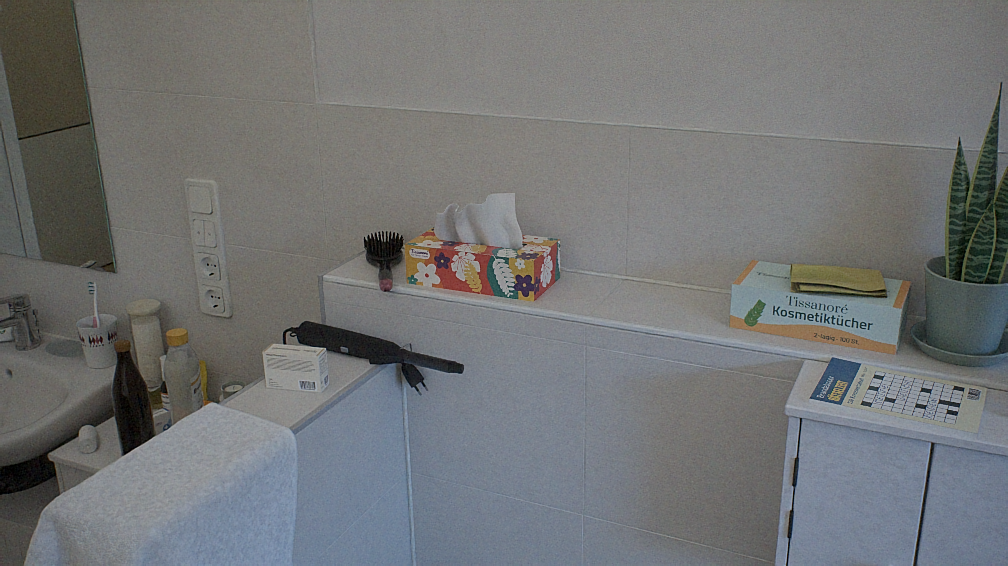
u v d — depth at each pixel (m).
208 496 1.226
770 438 1.397
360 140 1.762
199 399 1.889
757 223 1.495
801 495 1.250
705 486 1.468
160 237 2.058
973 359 1.268
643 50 1.496
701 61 1.463
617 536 1.567
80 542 1.186
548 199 1.636
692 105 1.490
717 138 1.480
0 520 2.099
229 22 1.804
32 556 1.213
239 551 1.294
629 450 1.505
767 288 1.376
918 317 1.430
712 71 1.461
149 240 2.075
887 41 1.345
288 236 1.906
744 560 1.479
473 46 1.617
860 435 1.190
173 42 1.876
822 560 1.267
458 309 1.560
